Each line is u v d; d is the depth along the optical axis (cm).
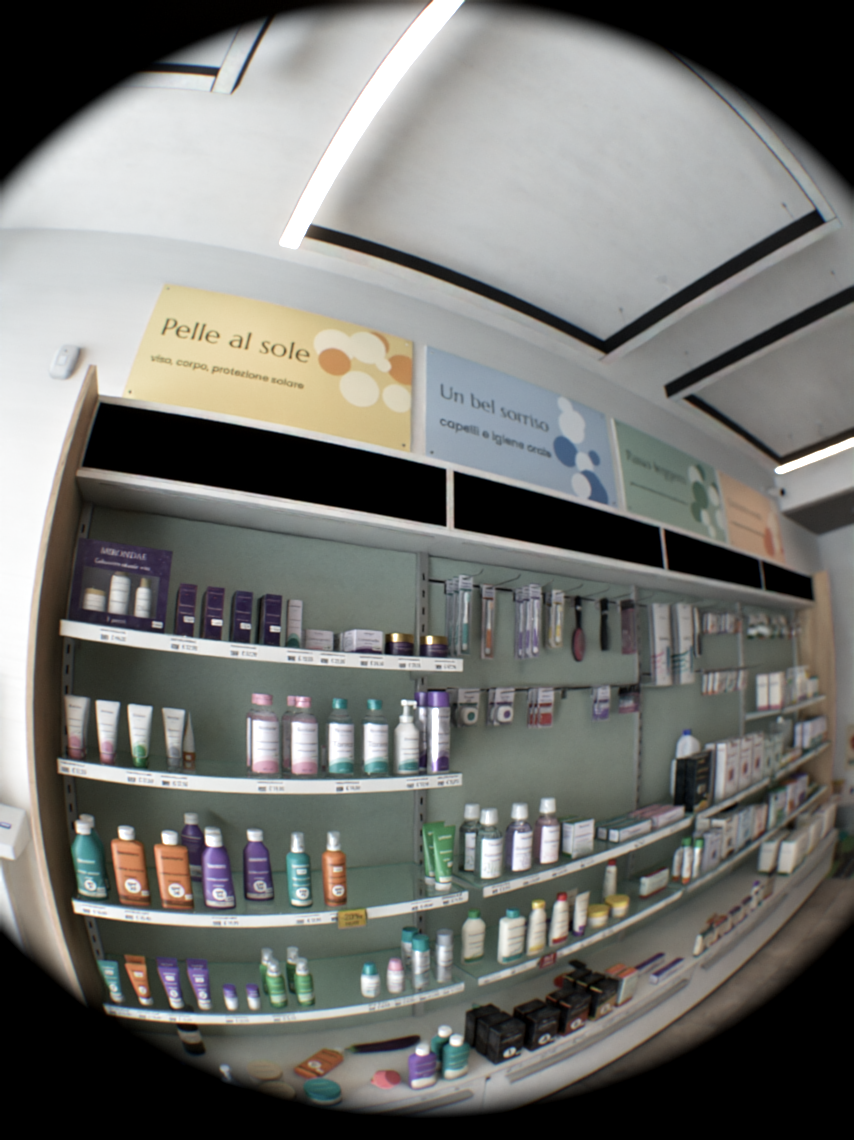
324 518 125.3
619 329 192.5
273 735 101.3
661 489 226.4
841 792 267.2
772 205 107.3
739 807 180.7
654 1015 107.2
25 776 87.8
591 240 145.8
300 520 127.3
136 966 67.0
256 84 82.6
